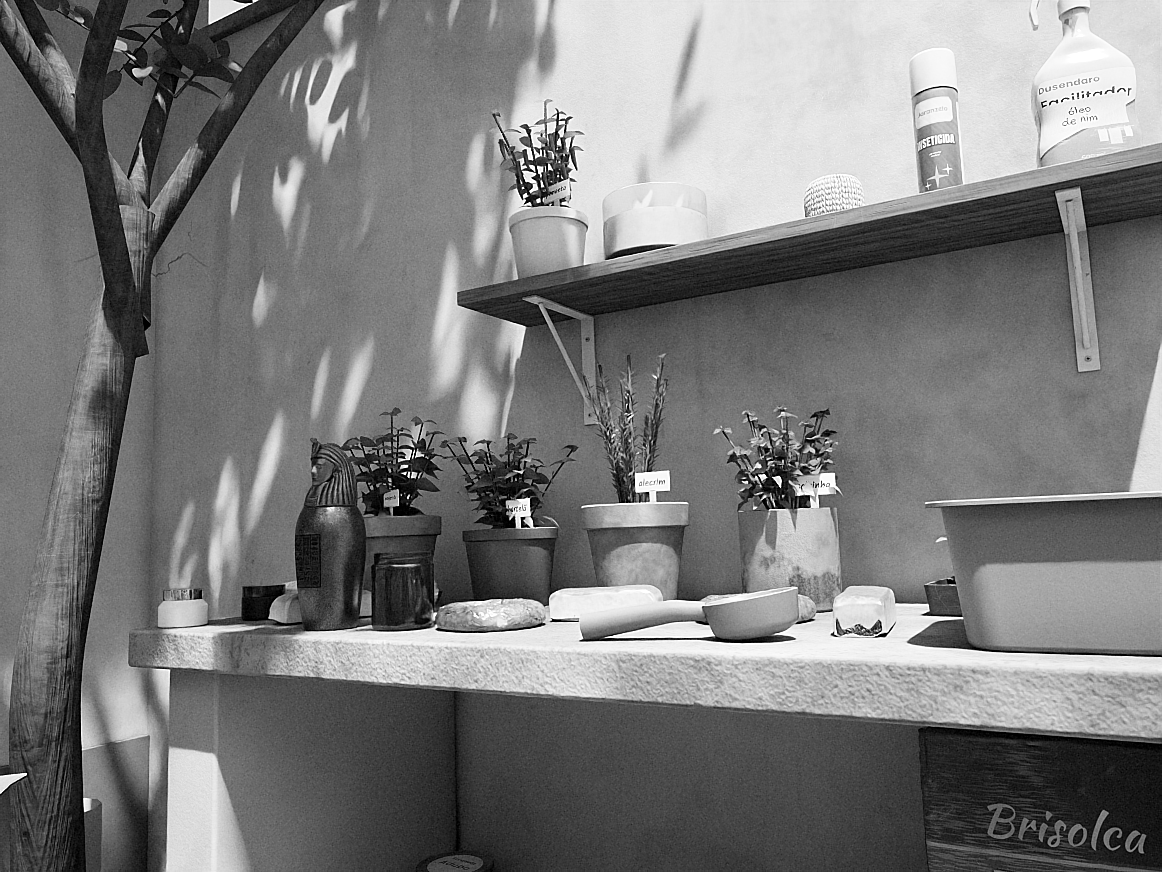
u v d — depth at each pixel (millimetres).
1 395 1788
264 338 1887
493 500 1336
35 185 1881
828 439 1258
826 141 1293
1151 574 655
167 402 2041
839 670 713
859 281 1253
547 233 1339
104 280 1382
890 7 1260
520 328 1547
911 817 1164
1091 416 1094
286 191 1887
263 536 1841
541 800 1452
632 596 1059
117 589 1956
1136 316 1078
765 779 1266
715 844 1296
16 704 1265
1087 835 863
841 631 836
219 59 1763
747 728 1285
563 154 1399
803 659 729
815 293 1284
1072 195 986
